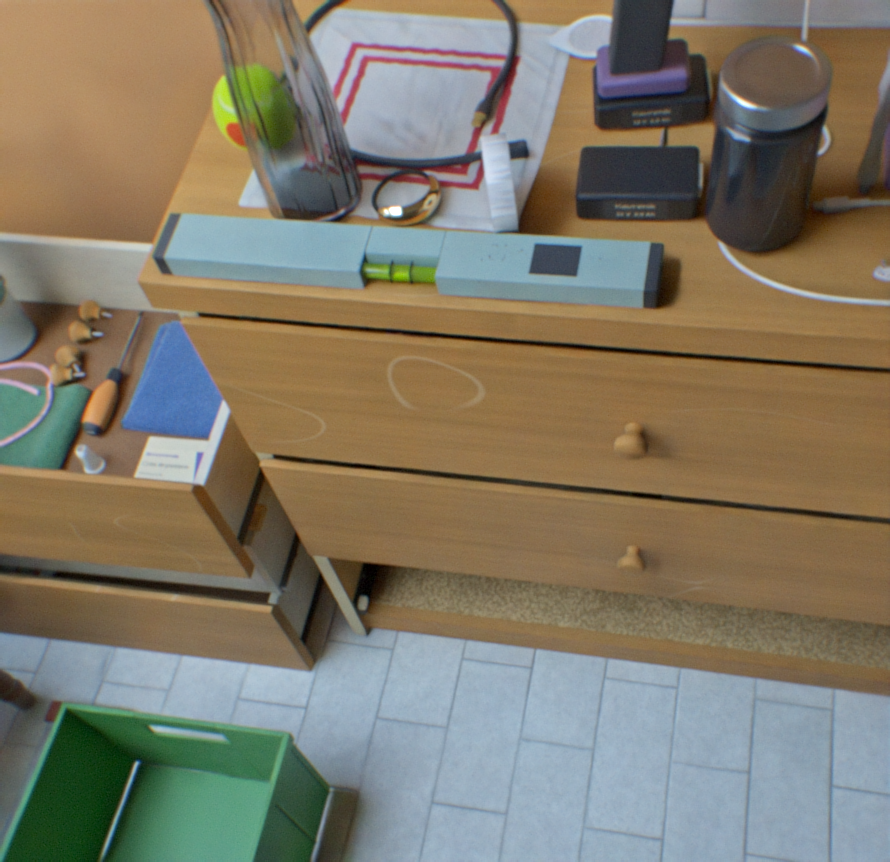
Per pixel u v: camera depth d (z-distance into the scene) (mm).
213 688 1527
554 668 1495
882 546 1045
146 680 1543
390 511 1160
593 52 956
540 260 826
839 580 1119
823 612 1188
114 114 1358
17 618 1531
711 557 1124
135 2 1211
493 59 978
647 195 844
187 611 1398
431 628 1511
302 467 1116
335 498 1156
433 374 927
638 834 1375
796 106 717
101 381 1427
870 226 842
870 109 904
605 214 862
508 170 812
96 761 1374
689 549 1117
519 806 1406
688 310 818
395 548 1237
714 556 1121
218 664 1545
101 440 1379
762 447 937
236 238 867
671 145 905
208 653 1528
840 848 1347
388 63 988
